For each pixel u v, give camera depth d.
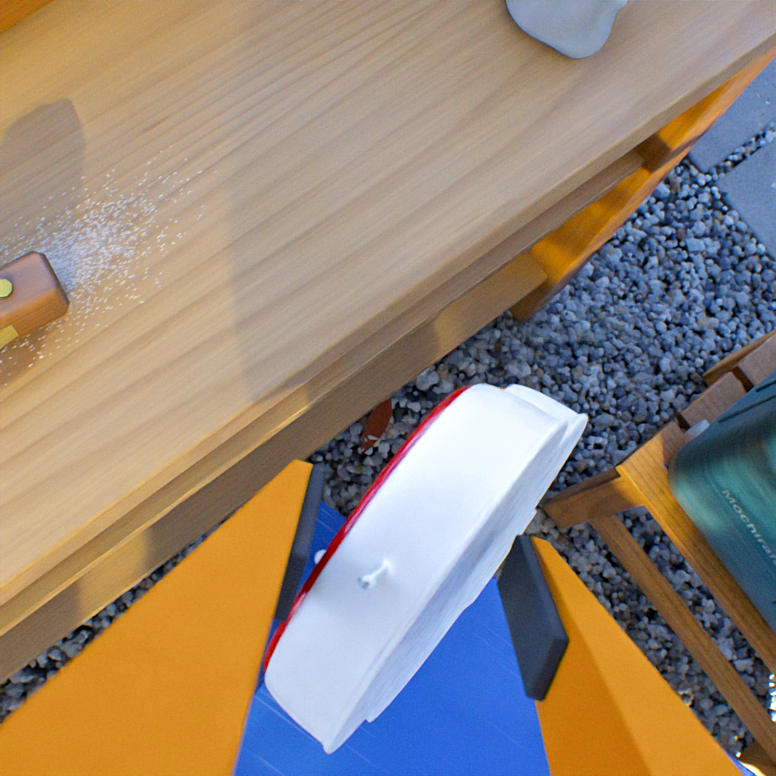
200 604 0.079
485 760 0.513
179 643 0.071
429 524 0.110
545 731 0.102
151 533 1.020
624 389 1.281
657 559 1.251
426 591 0.108
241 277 0.357
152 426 0.344
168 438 0.344
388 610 0.110
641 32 0.394
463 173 0.373
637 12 0.395
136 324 0.350
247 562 0.091
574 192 0.813
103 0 0.372
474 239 0.369
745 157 1.358
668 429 0.952
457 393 0.120
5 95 0.361
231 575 0.087
